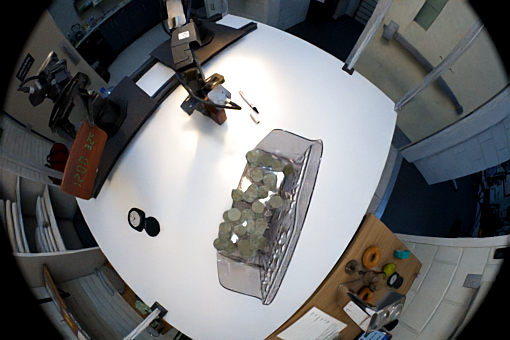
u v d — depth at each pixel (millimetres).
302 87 577
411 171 1389
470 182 1396
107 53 1520
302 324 411
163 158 488
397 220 1241
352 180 489
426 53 503
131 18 1428
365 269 480
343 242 436
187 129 516
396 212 1264
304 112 547
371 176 495
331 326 400
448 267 263
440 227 1188
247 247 297
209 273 401
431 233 1176
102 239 391
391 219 1245
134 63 1702
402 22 480
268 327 350
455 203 1276
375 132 542
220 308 367
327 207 465
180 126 519
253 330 344
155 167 479
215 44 578
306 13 1882
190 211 449
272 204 328
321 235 442
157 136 507
